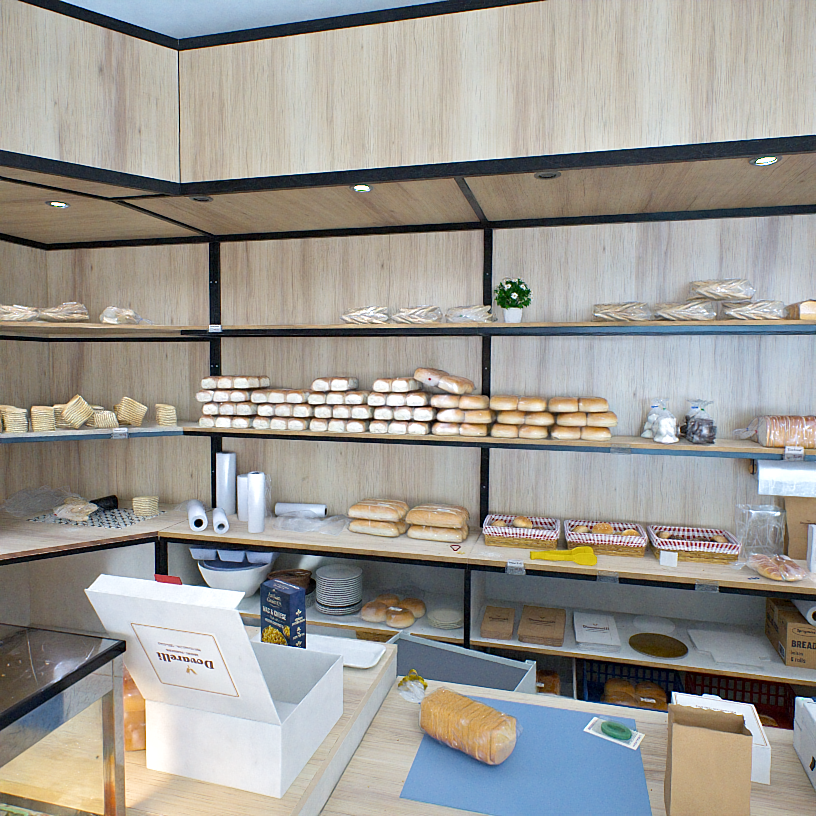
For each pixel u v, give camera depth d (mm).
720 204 2591
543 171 2134
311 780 1048
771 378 2679
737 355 2708
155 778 1050
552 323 2589
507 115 2138
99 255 3508
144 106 2376
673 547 2503
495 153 2155
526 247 2910
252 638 1551
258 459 3323
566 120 2090
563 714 1391
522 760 1227
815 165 2085
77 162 2244
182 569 3057
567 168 2100
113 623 964
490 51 2141
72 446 3625
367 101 2261
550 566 2446
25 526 2967
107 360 3532
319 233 3135
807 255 2619
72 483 3639
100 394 3556
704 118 1984
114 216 2886
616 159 2053
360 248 3116
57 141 2202
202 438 3403
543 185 2340
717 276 2711
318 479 3241
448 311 2838
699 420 2509
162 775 1058
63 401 3624
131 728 1113
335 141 2300
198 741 1042
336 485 3217
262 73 2358
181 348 3406
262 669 1295
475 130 2168
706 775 1040
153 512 3193
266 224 3026
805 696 2693
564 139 2095
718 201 2545
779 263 2647
